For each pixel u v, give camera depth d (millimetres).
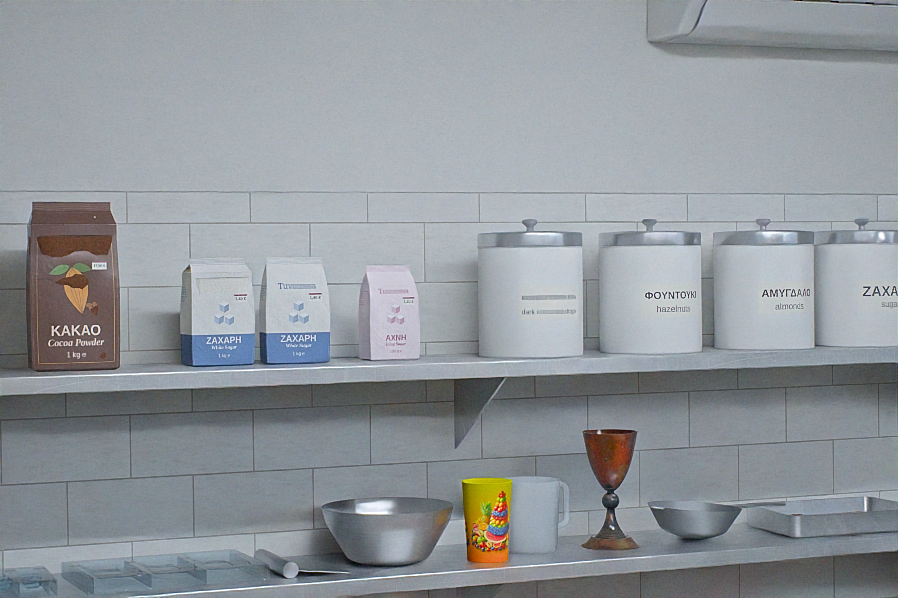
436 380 3134
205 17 2974
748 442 3364
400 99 3101
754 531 3251
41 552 2891
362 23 3074
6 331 2865
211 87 2980
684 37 3231
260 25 3008
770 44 3336
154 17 2943
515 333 2966
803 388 3406
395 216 3101
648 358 2987
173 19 2955
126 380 2670
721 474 3344
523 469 3197
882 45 3385
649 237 3041
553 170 3209
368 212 3083
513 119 3179
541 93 3198
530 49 3189
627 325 3057
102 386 2658
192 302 2815
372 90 3082
